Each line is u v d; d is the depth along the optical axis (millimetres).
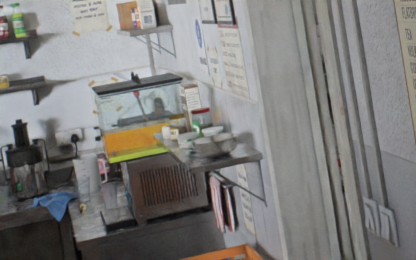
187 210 5052
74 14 6466
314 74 3609
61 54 6444
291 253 3583
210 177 5088
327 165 3621
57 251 5834
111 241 4811
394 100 2279
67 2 6456
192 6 4757
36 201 5867
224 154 3810
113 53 6533
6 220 5731
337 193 3631
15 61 6368
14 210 5793
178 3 5134
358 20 2421
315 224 3607
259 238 4098
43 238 5814
